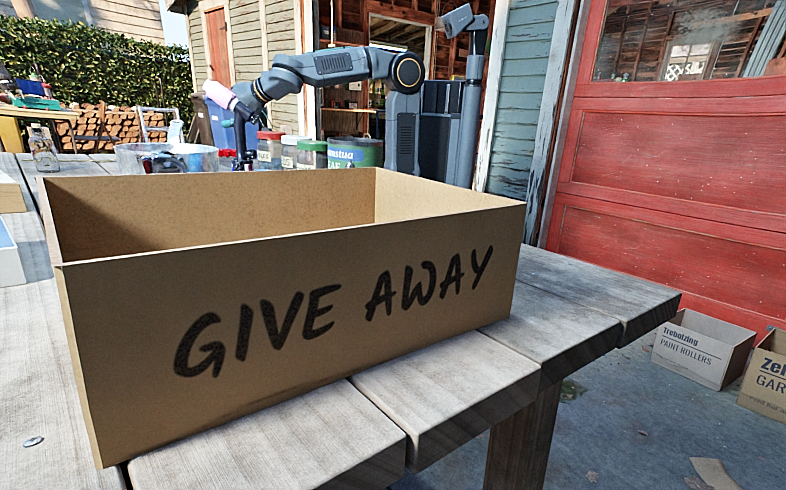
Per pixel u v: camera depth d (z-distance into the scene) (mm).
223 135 5104
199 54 6859
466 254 390
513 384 355
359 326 338
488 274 418
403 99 1228
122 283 233
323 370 330
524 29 2607
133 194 448
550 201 2737
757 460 1462
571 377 1817
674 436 1527
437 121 1397
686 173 2213
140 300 240
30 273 508
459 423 321
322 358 326
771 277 2044
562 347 410
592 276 594
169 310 251
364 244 317
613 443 1474
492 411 346
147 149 1065
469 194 478
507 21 2666
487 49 7119
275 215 542
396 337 367
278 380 308
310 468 262
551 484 1298
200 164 971
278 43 4905
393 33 8924
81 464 260
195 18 6679
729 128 2061
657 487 1318
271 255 278
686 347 1848
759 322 2095
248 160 699
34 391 319
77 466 259
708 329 1979
